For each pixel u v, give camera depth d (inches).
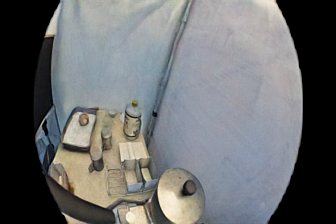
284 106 3.98
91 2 10.32
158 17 23.18
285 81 3.68
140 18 21.68
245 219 4.72
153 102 36.47
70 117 12.00
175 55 29.72
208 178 15.03
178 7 23.12
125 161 12.80
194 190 4.57
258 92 8.44
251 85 9.75
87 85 20.36
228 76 14.38
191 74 23.09
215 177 13.68
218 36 15.66
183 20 25.76
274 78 5.79
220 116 15.28
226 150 12.91
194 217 3.64
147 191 12.37
